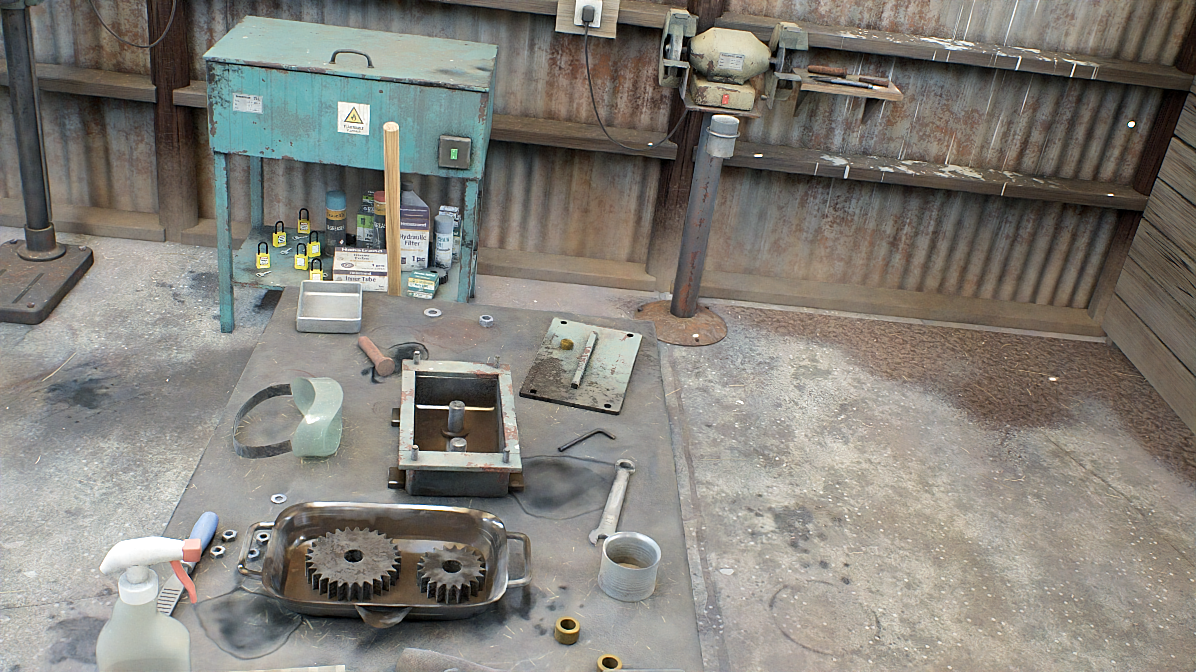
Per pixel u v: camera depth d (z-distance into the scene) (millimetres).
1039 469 3516
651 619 1457
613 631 1430
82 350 3446
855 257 4417
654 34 3978
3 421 3084
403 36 3630
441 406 1816
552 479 1699
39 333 3501
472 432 1765
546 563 1529
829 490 3276
